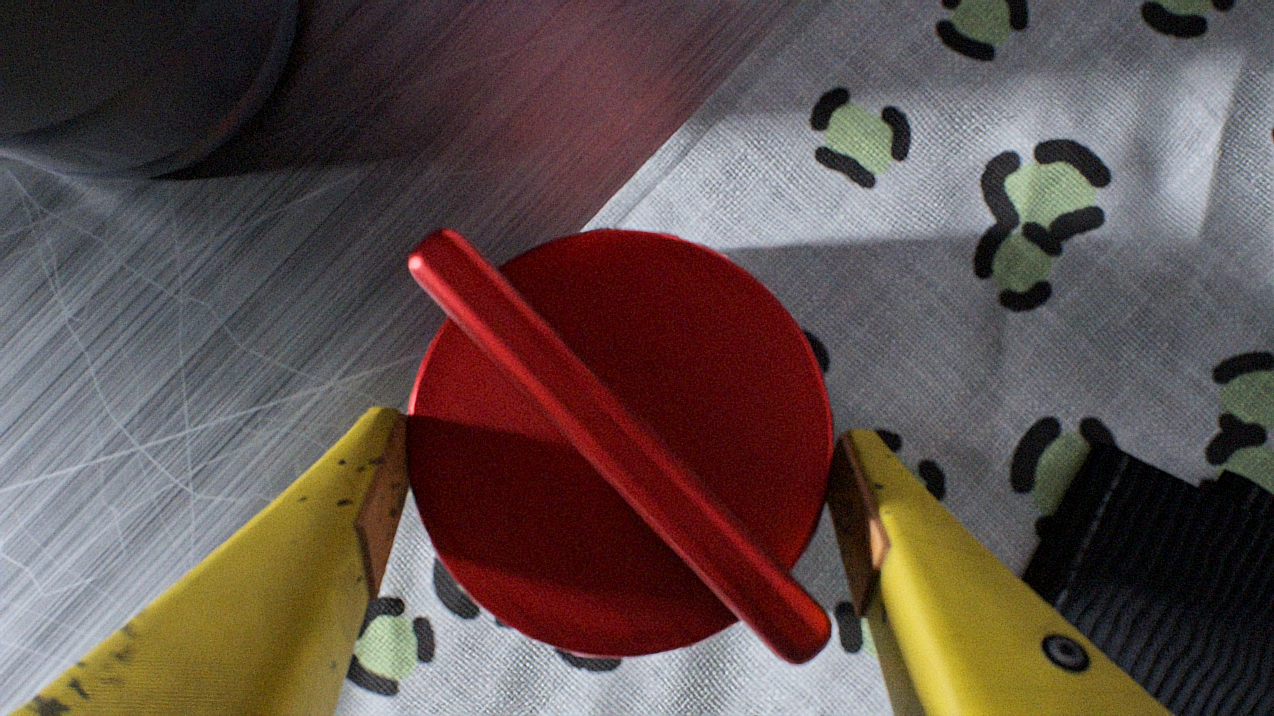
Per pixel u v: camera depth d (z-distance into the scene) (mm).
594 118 135
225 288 134
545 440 109
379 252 134
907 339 132
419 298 134
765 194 133
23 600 131
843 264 133
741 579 92
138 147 120
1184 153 134
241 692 72
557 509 108
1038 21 135
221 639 77
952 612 85
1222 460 131
